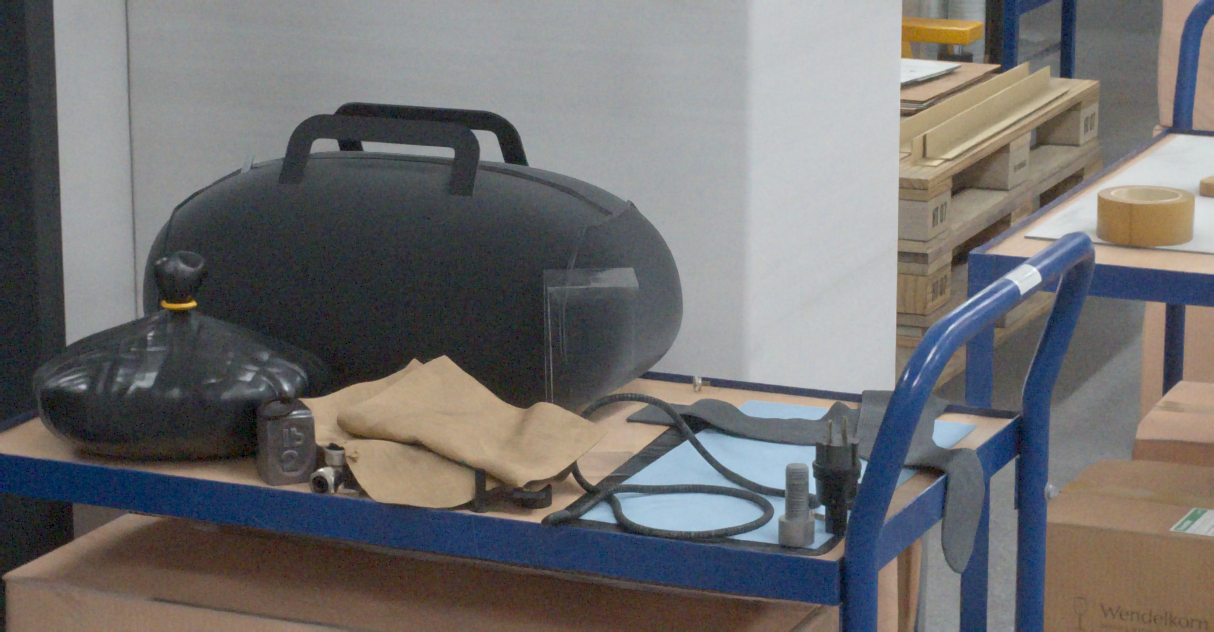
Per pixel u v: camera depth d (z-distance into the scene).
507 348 3.104
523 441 2.955
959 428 3.171
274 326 3.179
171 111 3.603
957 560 3.018
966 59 8.039
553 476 2.925
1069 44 9.915
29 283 3.487
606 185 3.415
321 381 3.099
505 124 3.236
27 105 3.442
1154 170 4.363
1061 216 4.080
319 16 3.507
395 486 2.946
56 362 3.092
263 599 3.067
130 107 3.625
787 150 3.437
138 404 3.013
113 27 3.585
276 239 3.175
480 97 3.451
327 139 3.533
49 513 3.542
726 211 3.368
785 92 3.417
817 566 2.760
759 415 3.216
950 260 6.594
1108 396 6.564
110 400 3.019
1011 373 6.736
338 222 3.159
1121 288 3.810
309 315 3.164
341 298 3.149
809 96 3.481
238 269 3.188
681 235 3.393
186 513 2.998
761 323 3.415
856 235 3.652
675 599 3.070
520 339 3.100
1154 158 4.442
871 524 2.738
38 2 3.436
